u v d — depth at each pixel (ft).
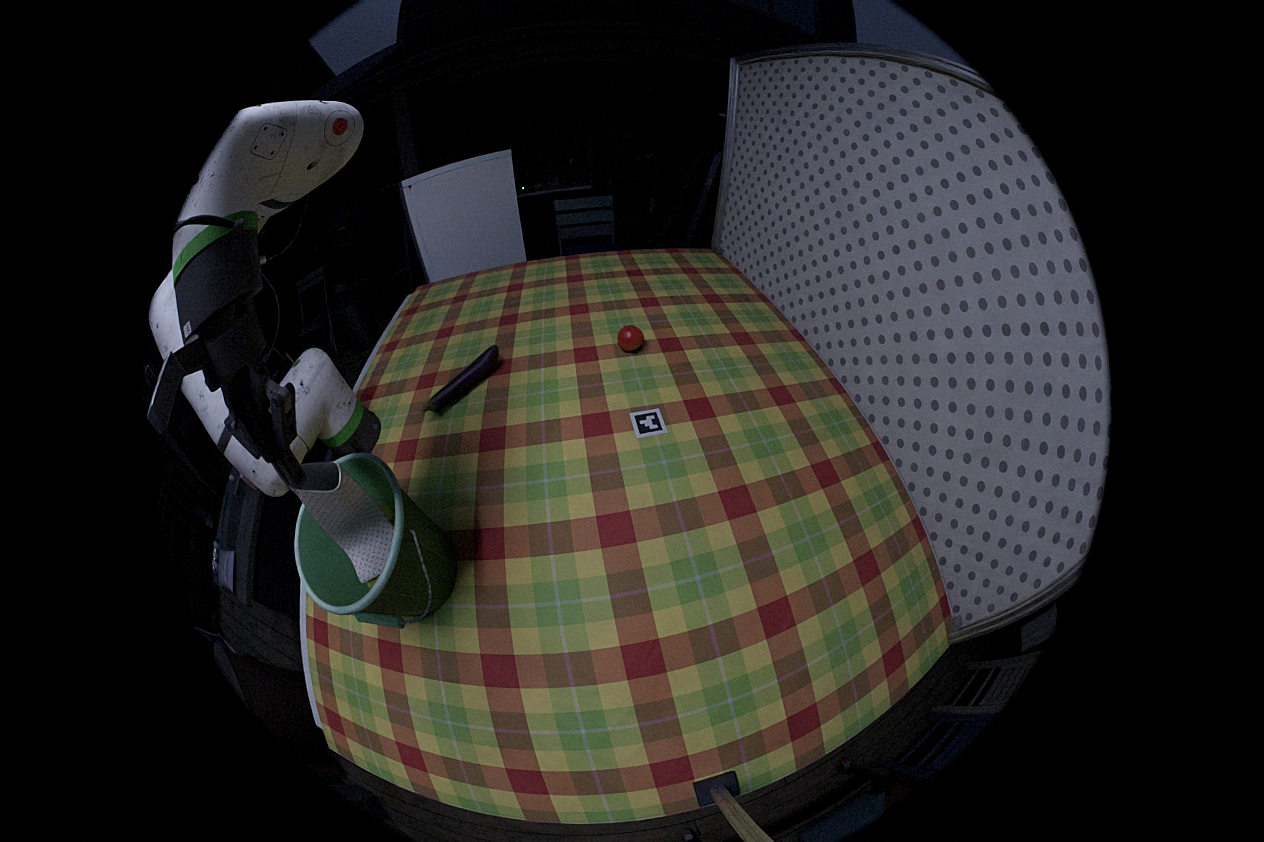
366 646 0.848
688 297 2.894
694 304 2.808
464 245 4.009
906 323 1.373
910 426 1.455
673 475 1.655
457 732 0.662
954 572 0.904
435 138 6.902
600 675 0.979
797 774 1.242
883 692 0.654
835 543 1.331
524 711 0.822
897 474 1.573
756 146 2.263
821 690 0.800
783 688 0.859
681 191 8.670
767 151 2.145
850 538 1.336
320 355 1.236
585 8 3.346
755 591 1.219
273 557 1.691
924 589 1.002
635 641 1.091
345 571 0.883
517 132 7.931
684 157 10.106
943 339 1.092
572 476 1.647
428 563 0.987
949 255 0.869
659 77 6.982
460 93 5.758
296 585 1.935
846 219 1.617
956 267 0.848
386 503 1.139
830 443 1.772
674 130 8.107
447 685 0.840
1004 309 0.579
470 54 2.831
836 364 2.168
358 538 0.796
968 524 0.886
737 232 3.229
